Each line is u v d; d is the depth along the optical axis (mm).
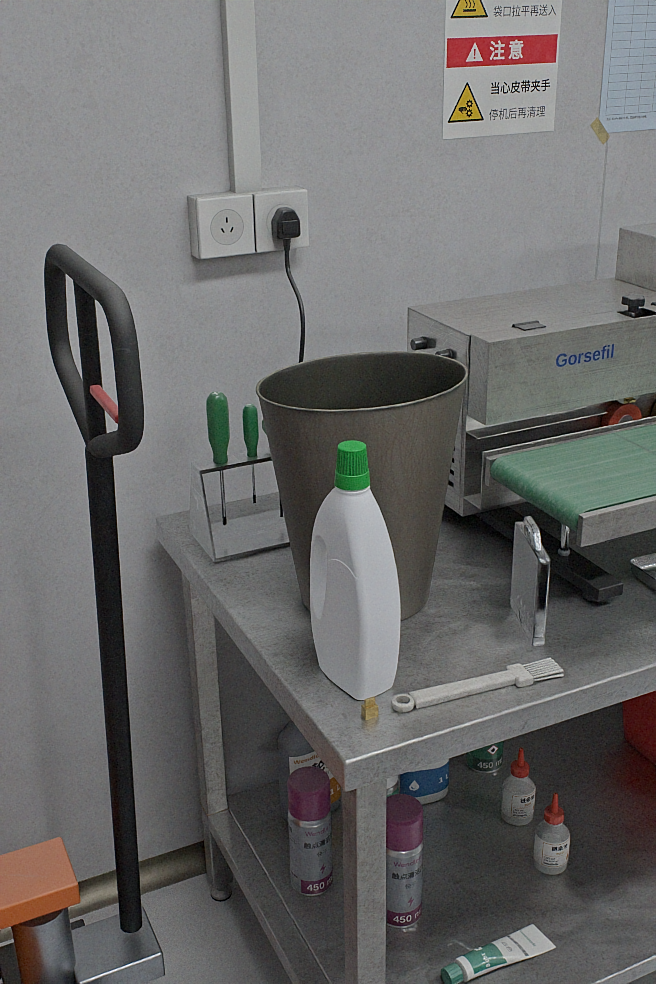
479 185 1751
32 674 1734
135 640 1792
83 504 1663
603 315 1526
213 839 1866
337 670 1224
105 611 1316
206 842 1889
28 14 1382
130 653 1797
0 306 1501
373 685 1202
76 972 1485
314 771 1630
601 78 1774
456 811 1837
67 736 1805
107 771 1865
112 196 1511
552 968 1536
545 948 1566
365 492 1144
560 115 1767
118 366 1047
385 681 1211
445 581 1456
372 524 1144
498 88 1701
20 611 1684
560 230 1850
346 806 1209
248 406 1509
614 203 1877
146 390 1638
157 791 1927
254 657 1330
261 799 1874
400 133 1659
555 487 1377
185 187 1549
